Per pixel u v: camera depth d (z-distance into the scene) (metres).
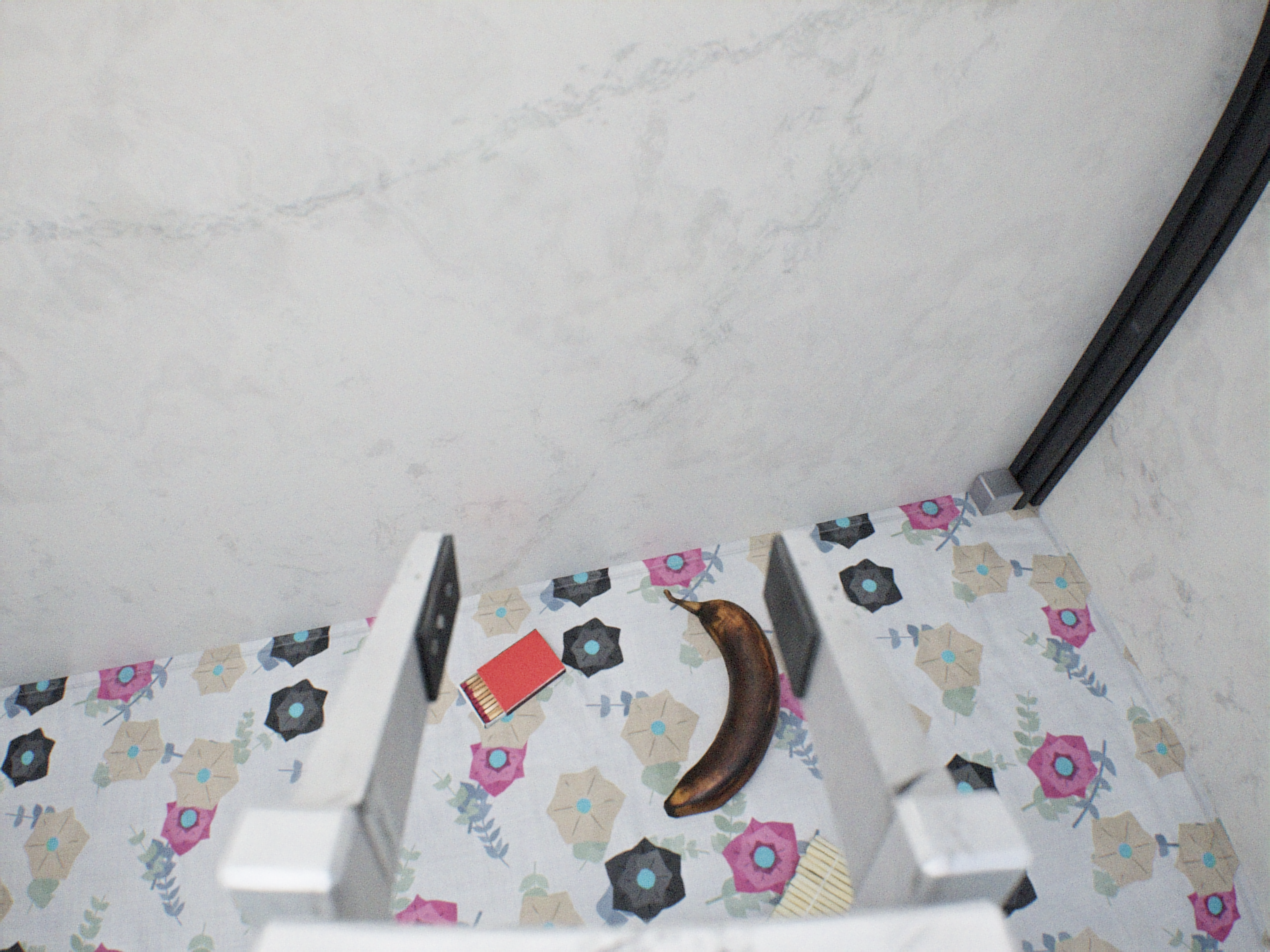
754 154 0.303
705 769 0.459
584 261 0.330
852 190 0.329
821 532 0.589
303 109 0.246
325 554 0.475
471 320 0.343
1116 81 0.302
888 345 0.427
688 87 0.272
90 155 0.237
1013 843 0.088
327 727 0.108
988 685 0.510
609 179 0.298
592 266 0.333
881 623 0.541
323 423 0.377
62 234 0.257
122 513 0.396
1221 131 0.329
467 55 0.245
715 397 0.431
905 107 0.297
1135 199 0.367
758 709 0.475
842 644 0.127
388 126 0.259
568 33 0.246
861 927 0.077
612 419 0.427
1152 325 0.418
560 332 0.362
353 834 0.090
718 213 0.324
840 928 0.077
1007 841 0.089
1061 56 0.288
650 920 0.432
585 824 0.467
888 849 0.097
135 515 0.400
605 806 0.473
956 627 0.537
